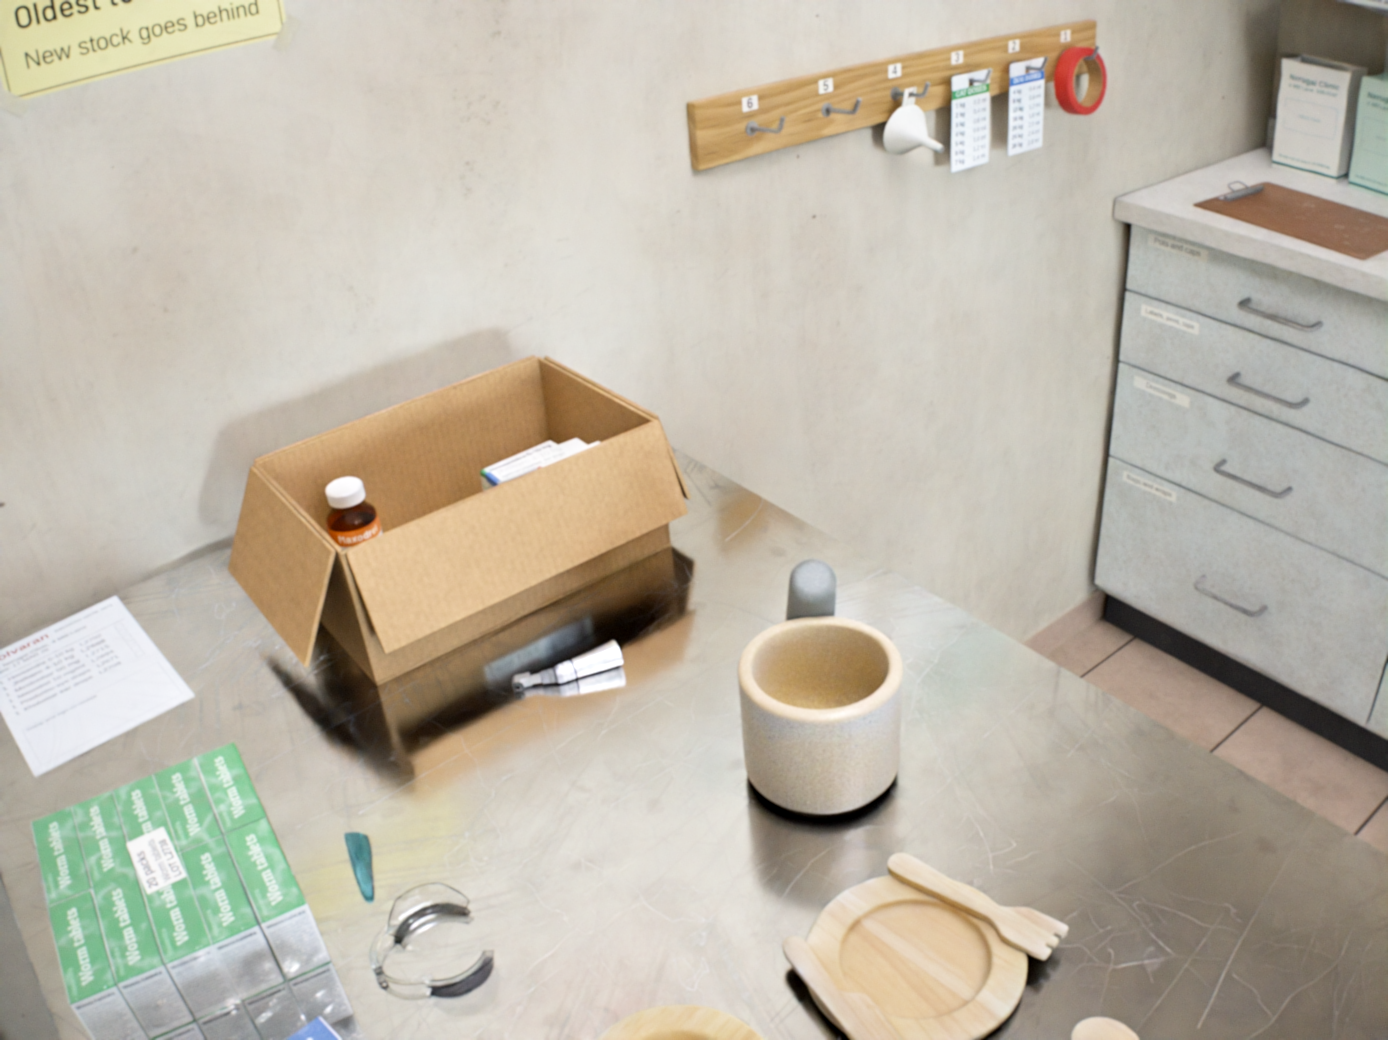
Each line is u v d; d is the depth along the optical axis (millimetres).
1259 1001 667
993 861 783
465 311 1277
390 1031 694
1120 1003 678
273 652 1026
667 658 989
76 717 959
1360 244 1714
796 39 1408
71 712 965
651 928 755
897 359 1748
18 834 843
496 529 975
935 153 1633
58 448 1053
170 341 1086
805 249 1551
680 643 1005
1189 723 2167
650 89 1311
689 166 1386
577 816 844
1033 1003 685
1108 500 2239
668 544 1127
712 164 1386
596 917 765
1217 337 1912
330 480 1099
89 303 1022
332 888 795
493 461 1207
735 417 1590
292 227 1119
